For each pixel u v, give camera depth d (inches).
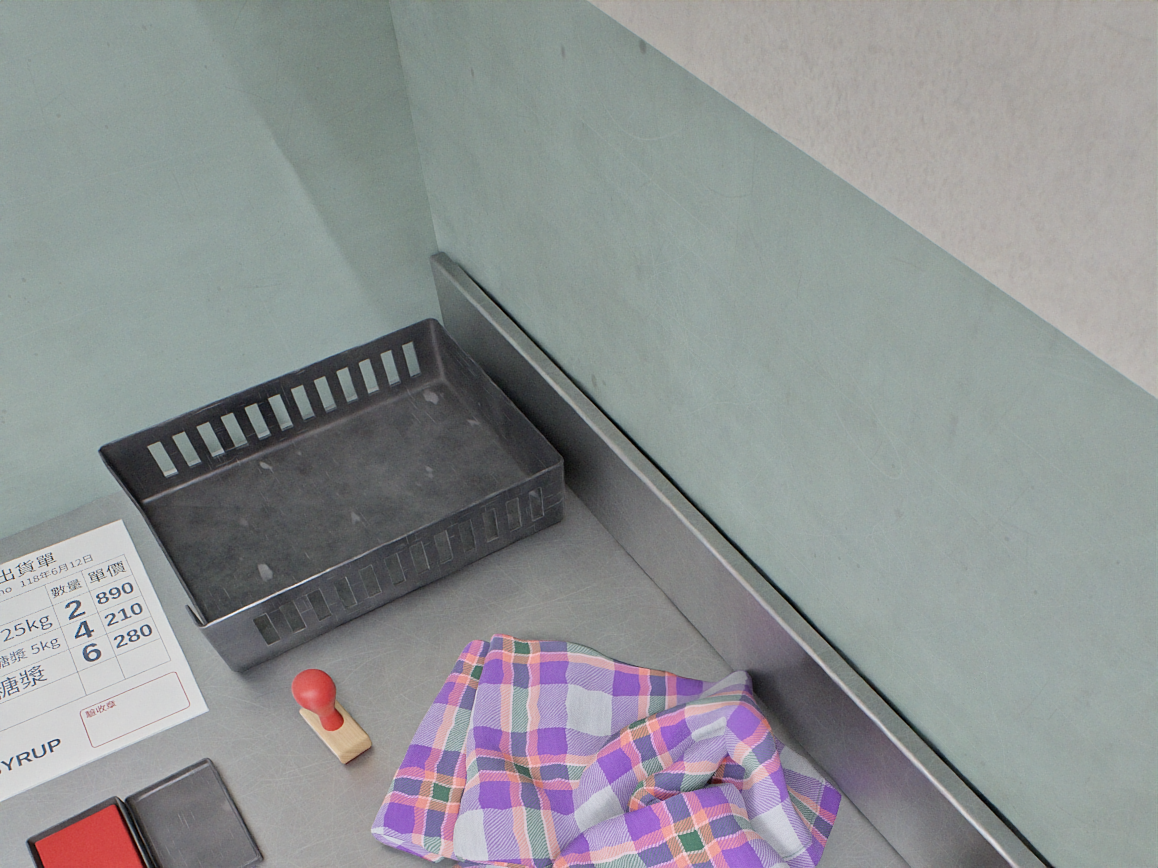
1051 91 12.14
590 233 23.80
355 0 26.17
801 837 23.95
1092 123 11.91
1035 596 17.08
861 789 24.80
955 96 13.32
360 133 28.87
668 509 25.99
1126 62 11.21
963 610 19.00
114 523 30.95
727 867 22.49
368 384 35.84
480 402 32.31
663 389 24.75
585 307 26.09
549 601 29.33
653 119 19.32
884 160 14.94
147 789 25.75
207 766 26.29
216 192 27.88
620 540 30.19
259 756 26.59
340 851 25.11
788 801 23.70
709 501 25.78
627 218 22.02
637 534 28.75
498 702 25.93
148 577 29.83
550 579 29.77
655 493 26.21
